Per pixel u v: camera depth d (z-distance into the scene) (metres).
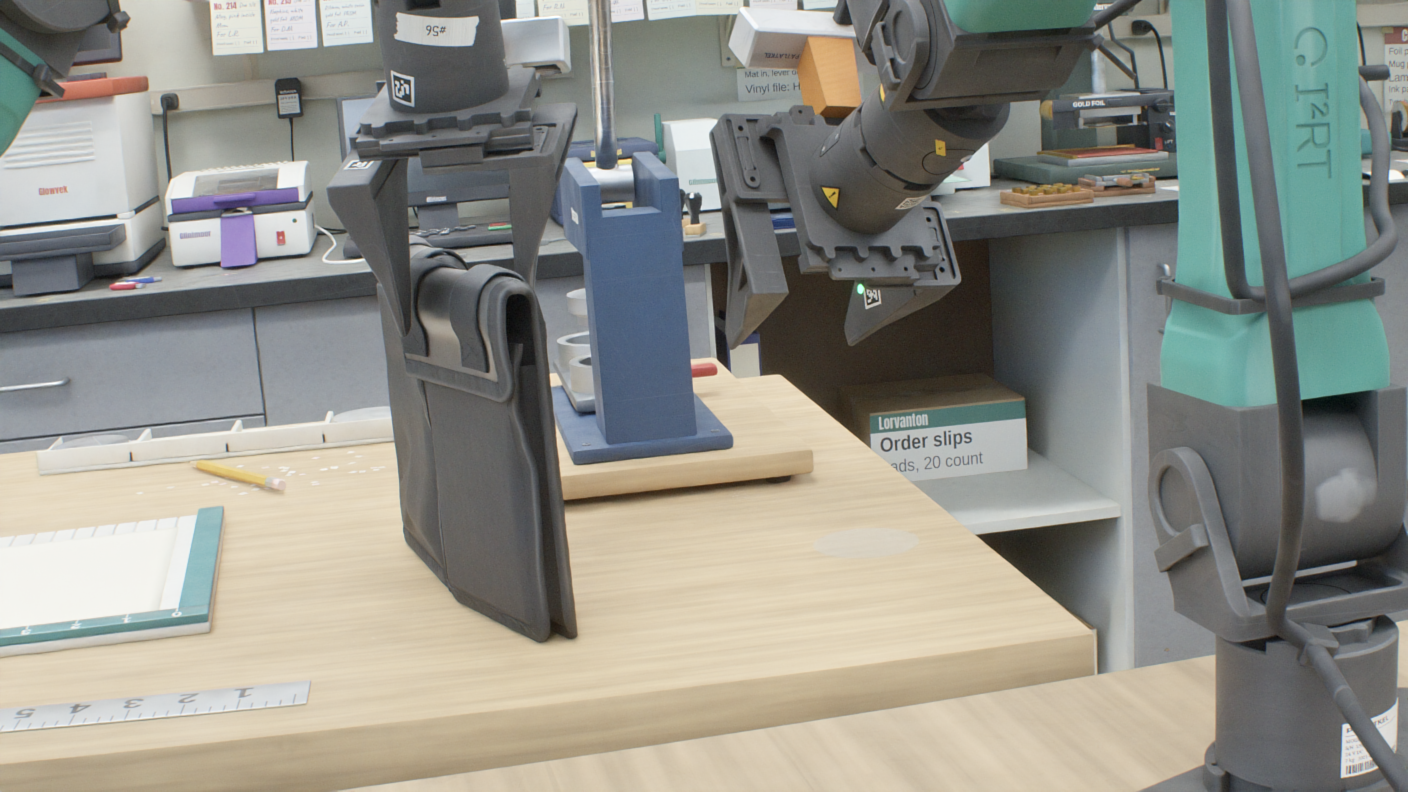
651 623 0.866
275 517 1.119
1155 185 2.765
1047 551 3.050
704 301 2.501
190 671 0.839
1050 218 2.530
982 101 0.839
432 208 2.695
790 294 3.153
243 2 2.681
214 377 2.409
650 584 0.928
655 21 3.040
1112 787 0.654
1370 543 0.605
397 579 0.968
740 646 0.824
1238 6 0.488
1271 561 0.596
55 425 2.384
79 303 2.332
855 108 0.959
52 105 2.485
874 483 1.097
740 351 2.667
